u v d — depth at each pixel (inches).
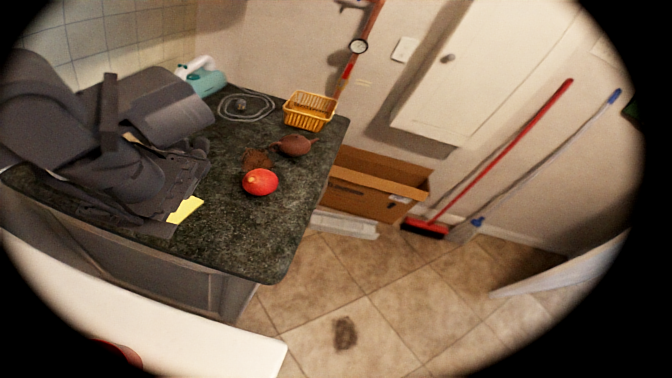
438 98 42.37
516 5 30.34
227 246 18.72
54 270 15.87
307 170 27.28
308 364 38.40
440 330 47.23
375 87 50.00
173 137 8.24
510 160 54.20
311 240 58.81
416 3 38.35
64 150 5.55
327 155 30.12
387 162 59.90
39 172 6.16
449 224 72.23
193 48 36.36
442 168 59.99
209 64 34.32
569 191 55.87
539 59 34.28
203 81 32.76
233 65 51.58
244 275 17.80
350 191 61.23
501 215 66.29
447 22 39.23
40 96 4.70
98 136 6.89
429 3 37.90
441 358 42.35
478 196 63.48
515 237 70.46
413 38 42.25
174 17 29.51
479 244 68.35
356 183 58.85
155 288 33.10
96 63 23.16
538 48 33.31
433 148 56.73
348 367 39.00
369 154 59.45
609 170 49.39
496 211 65.68
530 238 69.70
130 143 8.38
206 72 34.35
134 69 28.21
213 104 33.52
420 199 56.42
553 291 59.37
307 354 39.76
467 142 46.47
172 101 7.73
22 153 4.85
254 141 29.24
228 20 41.35
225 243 18.87
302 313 45.51
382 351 42.24
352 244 60.28
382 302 50.23
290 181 25.45
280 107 36.67
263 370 14.31
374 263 57.38
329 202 65.91
